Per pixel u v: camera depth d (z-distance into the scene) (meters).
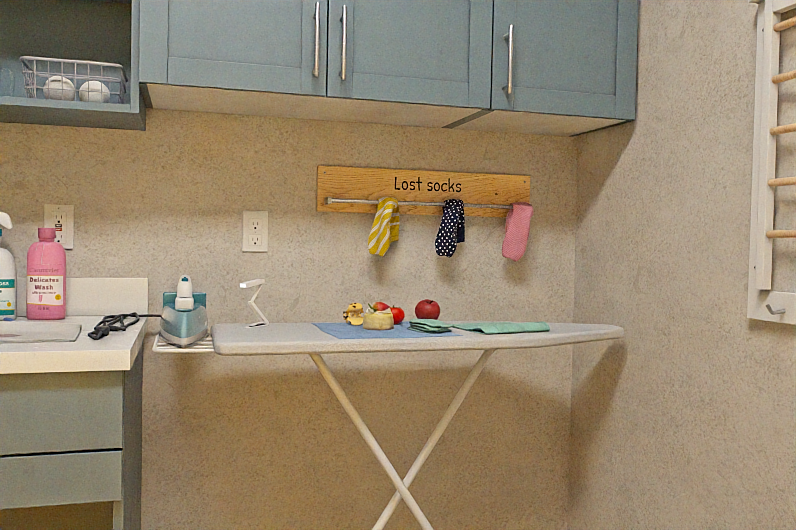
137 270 1.910
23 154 1.825
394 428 2.124
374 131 2.077
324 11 1.694
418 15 1.767
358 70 1.730
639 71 1.957
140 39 1.583
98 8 1.844
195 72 1.618
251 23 1.656
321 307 2.051
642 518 1.921
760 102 1.514
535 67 1.859
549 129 2.119
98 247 1.882
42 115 1.690
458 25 1.797
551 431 2.269
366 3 1.730
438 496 2.170
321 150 2.036
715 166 1.670
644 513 1.913
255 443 2.012
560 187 2.250
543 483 2.268
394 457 2.127
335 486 2.080
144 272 1.915
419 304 1.922
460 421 2.182
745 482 1.570
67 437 1.319
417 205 2.057
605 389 2.098
